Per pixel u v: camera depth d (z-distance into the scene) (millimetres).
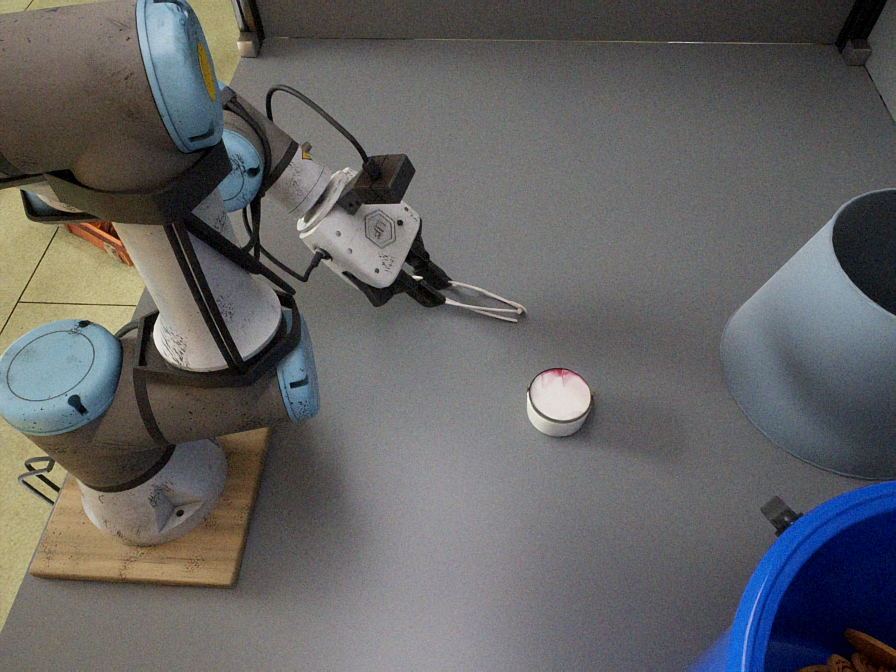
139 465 529
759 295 681
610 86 1004
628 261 800
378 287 680
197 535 603
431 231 837
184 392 475
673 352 723
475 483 640
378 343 739
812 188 866
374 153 927
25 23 304
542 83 1012
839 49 1039
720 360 715
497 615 570
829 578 440
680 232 826
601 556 597
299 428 679
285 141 621
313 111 985
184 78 310
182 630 569
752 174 884
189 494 583
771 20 1030
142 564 589
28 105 303
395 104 990
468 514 623
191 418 482
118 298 1700
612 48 1062
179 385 474
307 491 640
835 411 595
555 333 741
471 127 955
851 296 542
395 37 1091
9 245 1818
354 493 637
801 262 608
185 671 551
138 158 332
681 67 1028
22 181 374
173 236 361
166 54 306
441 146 932
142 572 585
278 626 569
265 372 464
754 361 655
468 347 733
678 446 658
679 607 571
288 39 1099
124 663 555
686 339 732
